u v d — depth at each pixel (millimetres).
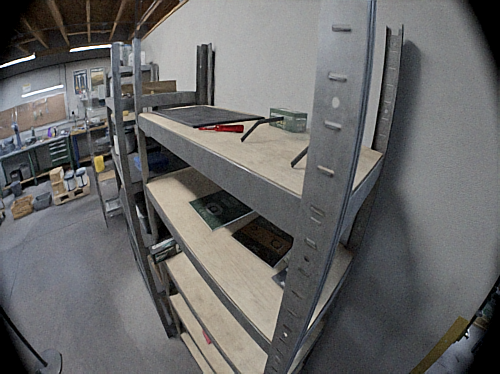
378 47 395
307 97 602
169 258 929
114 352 1151
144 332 1373
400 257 462
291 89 640
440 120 321
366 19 116
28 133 3081
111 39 4073
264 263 517
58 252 1842
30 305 1134
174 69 1283
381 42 384
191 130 464
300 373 860
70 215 2525
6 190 2792
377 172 379
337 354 707
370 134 476
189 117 595
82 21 3056
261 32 667
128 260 2024
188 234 594
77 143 4261
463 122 275
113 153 1316
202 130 467
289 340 280
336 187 176
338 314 674
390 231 479
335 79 152
